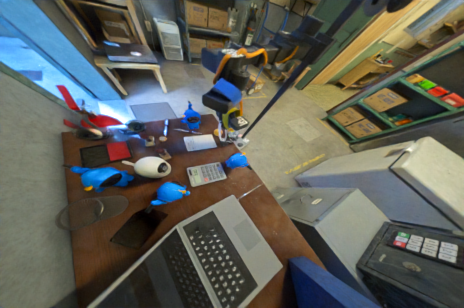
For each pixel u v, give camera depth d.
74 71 0.974
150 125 0.491
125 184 0.356
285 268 0.351
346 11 0.362
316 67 2.249
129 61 1.152
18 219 0.228
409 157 0.696
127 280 0.167
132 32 1.749
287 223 0.420
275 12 2.214
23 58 1.335
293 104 2.304
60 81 1.297
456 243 0.381
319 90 3.016
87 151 0.382
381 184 0.723
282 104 2.201
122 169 0.382
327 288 0.258
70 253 0.275
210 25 1.851
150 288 0.184
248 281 0.305
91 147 0.391
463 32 1.175
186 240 0.317
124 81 1.529
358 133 1.944
